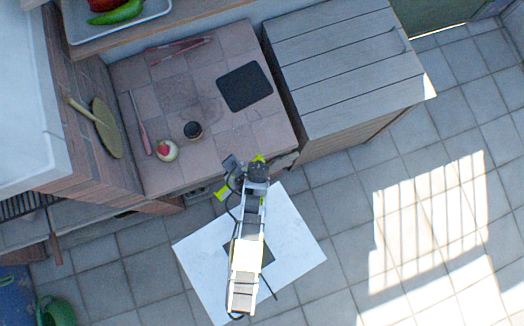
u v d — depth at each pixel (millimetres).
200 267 1279
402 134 2250
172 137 1363
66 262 2096
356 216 2146
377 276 2074
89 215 1363
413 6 1921
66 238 2087
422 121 2267
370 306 2039
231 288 856
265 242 1281
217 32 1454
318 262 1281
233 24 1461
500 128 2257
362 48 1502
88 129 990
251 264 883
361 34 1516
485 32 2408
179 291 2063
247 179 1009
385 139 2244
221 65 1424
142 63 1427
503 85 2322
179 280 2075
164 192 1336
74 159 821
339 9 1541
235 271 875
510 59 2365
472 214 2143
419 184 2184
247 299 846
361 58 1492
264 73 1416
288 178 2195
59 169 712
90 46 963
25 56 732
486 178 2188
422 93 1460
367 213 2149
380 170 2203
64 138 804
